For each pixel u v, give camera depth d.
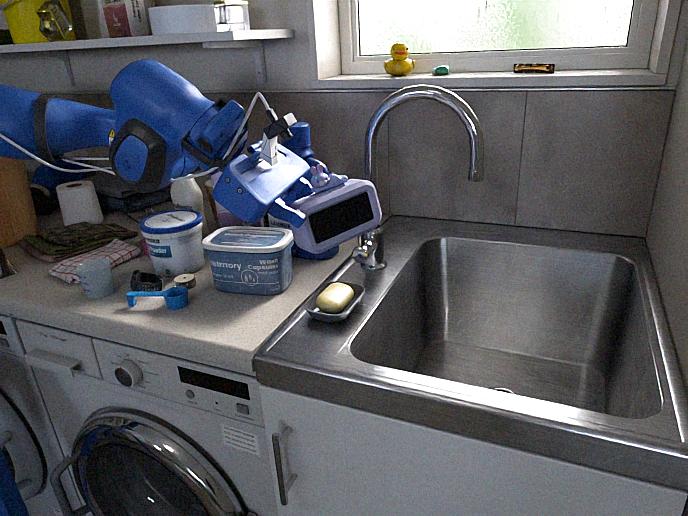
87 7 1.406
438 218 1.236
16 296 0.952
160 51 1.367
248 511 0.980
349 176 1.277
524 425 0.599
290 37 1.206
